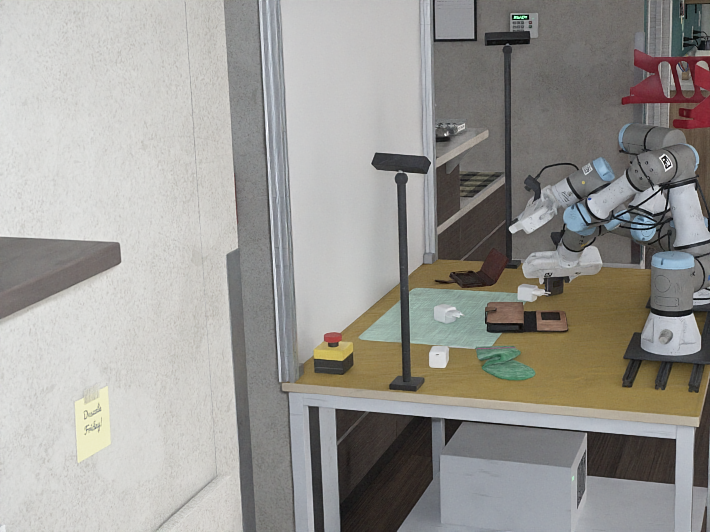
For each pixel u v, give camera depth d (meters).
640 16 6.384
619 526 3.365
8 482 1.372
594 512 3.454
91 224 1.507
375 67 3.169
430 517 3.461
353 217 3.063
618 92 6.513
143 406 1.650
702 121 5.318
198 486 1.815
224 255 1.859
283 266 2.615
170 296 1.706
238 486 1.946
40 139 1.399
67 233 1.459
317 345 2.869
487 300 3.240
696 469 4.272
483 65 6.720
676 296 2.660
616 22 6.432
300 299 2.757
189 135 1.736
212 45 1.789
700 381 2.564
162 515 1.714
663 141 2.968
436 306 3.064
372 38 3.137
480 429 3.541
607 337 2.900
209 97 1.788
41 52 1.392
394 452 4.482
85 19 1.474
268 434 3.366
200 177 1.773
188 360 1.766
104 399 1.553
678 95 6.196
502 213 5.769
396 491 4.185
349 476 3.933
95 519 1.549
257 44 3.108
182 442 1.760
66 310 1.465
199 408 1.806
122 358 1.592
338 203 2.958
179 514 1.736
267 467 3.392
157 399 1.685
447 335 2.955
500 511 3.355
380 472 4.340
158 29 1.639
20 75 1.357
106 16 1.517
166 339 1.701
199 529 1.770
